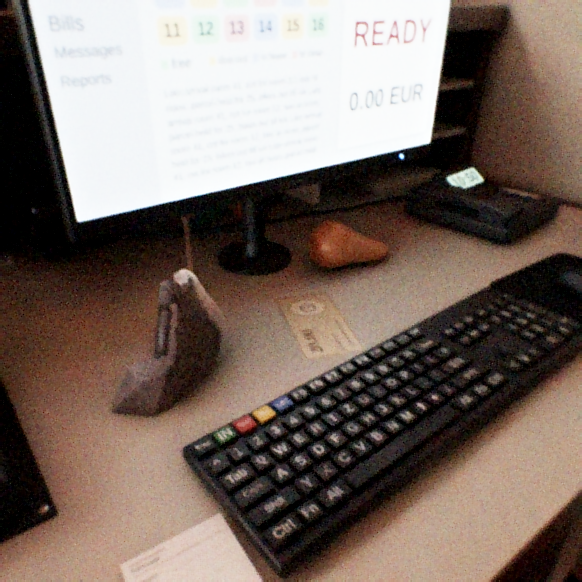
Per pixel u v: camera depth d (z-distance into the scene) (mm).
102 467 418
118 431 453
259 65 536
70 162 462
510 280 684
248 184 590
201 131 527
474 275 704
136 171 503
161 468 417
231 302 646
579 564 652
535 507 382
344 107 628
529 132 983
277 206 948
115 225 514
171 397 477
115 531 367
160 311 500
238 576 332
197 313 480
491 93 1021
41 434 451
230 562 340
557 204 870
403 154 731
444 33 679
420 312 622
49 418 468
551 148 959
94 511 382
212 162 549
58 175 463
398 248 783
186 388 492
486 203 793
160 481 405
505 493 393
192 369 488
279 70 552
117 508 384
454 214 829
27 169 763
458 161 1095
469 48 998
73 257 764
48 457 428
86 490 398
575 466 415
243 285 684
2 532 363
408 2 621
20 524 368
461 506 383
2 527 366
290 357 545
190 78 497
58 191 473
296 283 688
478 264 733
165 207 539
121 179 497
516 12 936
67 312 628
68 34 420
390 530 366
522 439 441
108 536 364
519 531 364
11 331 593
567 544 638
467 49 1002
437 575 337
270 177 604
